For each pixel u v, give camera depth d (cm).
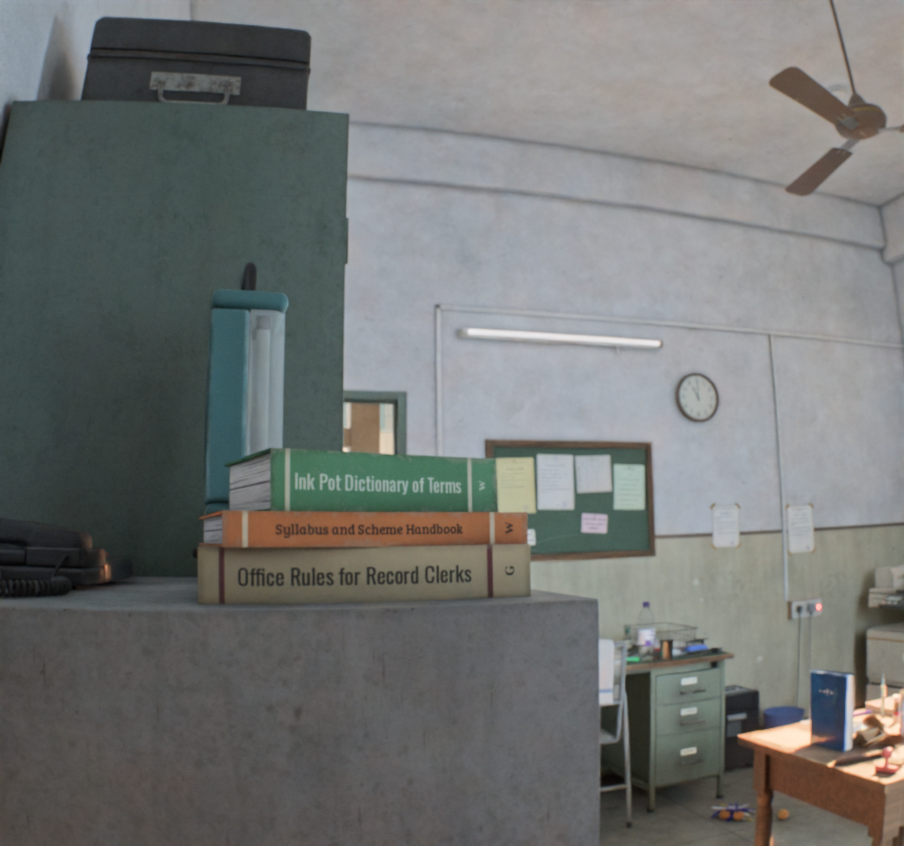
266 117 106.6
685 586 441.1
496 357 430.4
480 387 425.6
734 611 447.5
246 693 47.6
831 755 180.3
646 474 442.4
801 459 474.8
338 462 57.2
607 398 444.3
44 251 96.1
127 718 45.4
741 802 348.4
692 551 445.3
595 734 53.1
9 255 94.7
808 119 407.5
